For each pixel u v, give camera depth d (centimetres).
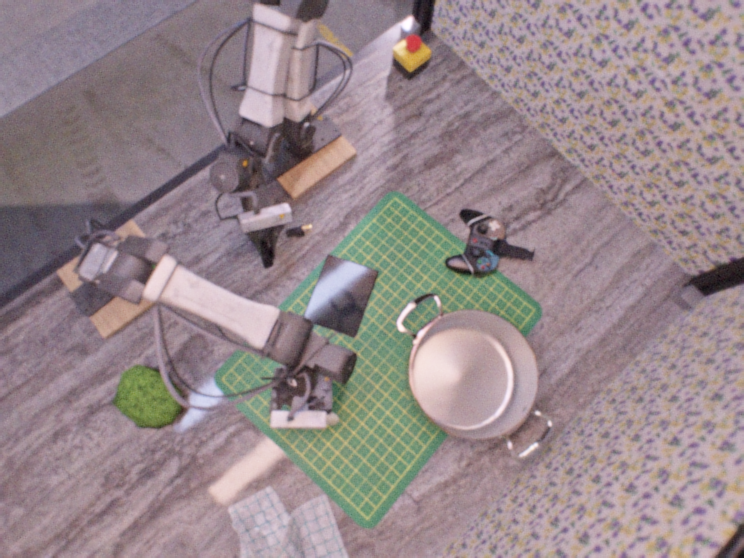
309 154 108.5
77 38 224.9
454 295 102.6
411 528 90.4
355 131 113.2
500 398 96.8
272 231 91.4
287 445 93.6
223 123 214.9
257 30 74.9
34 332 98.6
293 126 94.6
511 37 102.1
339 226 106.6
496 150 112.8
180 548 88.5
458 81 117.7
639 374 90.9
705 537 44.1
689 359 79.9
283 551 81.6
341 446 93.8
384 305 101.7
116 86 218.7
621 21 80.4
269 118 81.7
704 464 53.3
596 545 55.3
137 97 217.4
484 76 117.2
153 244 62.8
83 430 93.7
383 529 90.2
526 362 91.0
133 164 208.3
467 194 109.5
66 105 215.4
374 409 95.8
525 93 109.7
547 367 99.2
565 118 104.8
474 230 103.2
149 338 98.9
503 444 94.9
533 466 91.2
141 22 228.3
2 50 222.6
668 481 55.5
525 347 89.3
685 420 64.2
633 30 79.7
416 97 116.2
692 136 83.6
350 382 97.1
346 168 110.5
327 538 89.2
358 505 91.0
